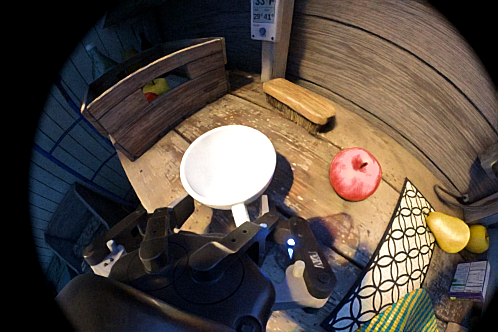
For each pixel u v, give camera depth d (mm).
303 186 199
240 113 262
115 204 756
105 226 582
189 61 171
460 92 109
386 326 108
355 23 152
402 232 173
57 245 297
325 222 178
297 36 241
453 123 155
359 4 114
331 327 118
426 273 142
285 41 234
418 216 186
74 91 223
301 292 52
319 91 341
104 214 561
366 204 194
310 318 126
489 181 129
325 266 58
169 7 247
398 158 247
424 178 232
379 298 131
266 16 160
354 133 262
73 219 441
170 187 185
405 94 202
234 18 254
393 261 153
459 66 79
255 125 247
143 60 250
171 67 154
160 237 55
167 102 192
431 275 142
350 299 133
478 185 161
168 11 267
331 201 192
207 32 330
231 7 221
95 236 516
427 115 194
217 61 212
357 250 164
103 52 237
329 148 235
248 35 293
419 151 263
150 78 139
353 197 158
